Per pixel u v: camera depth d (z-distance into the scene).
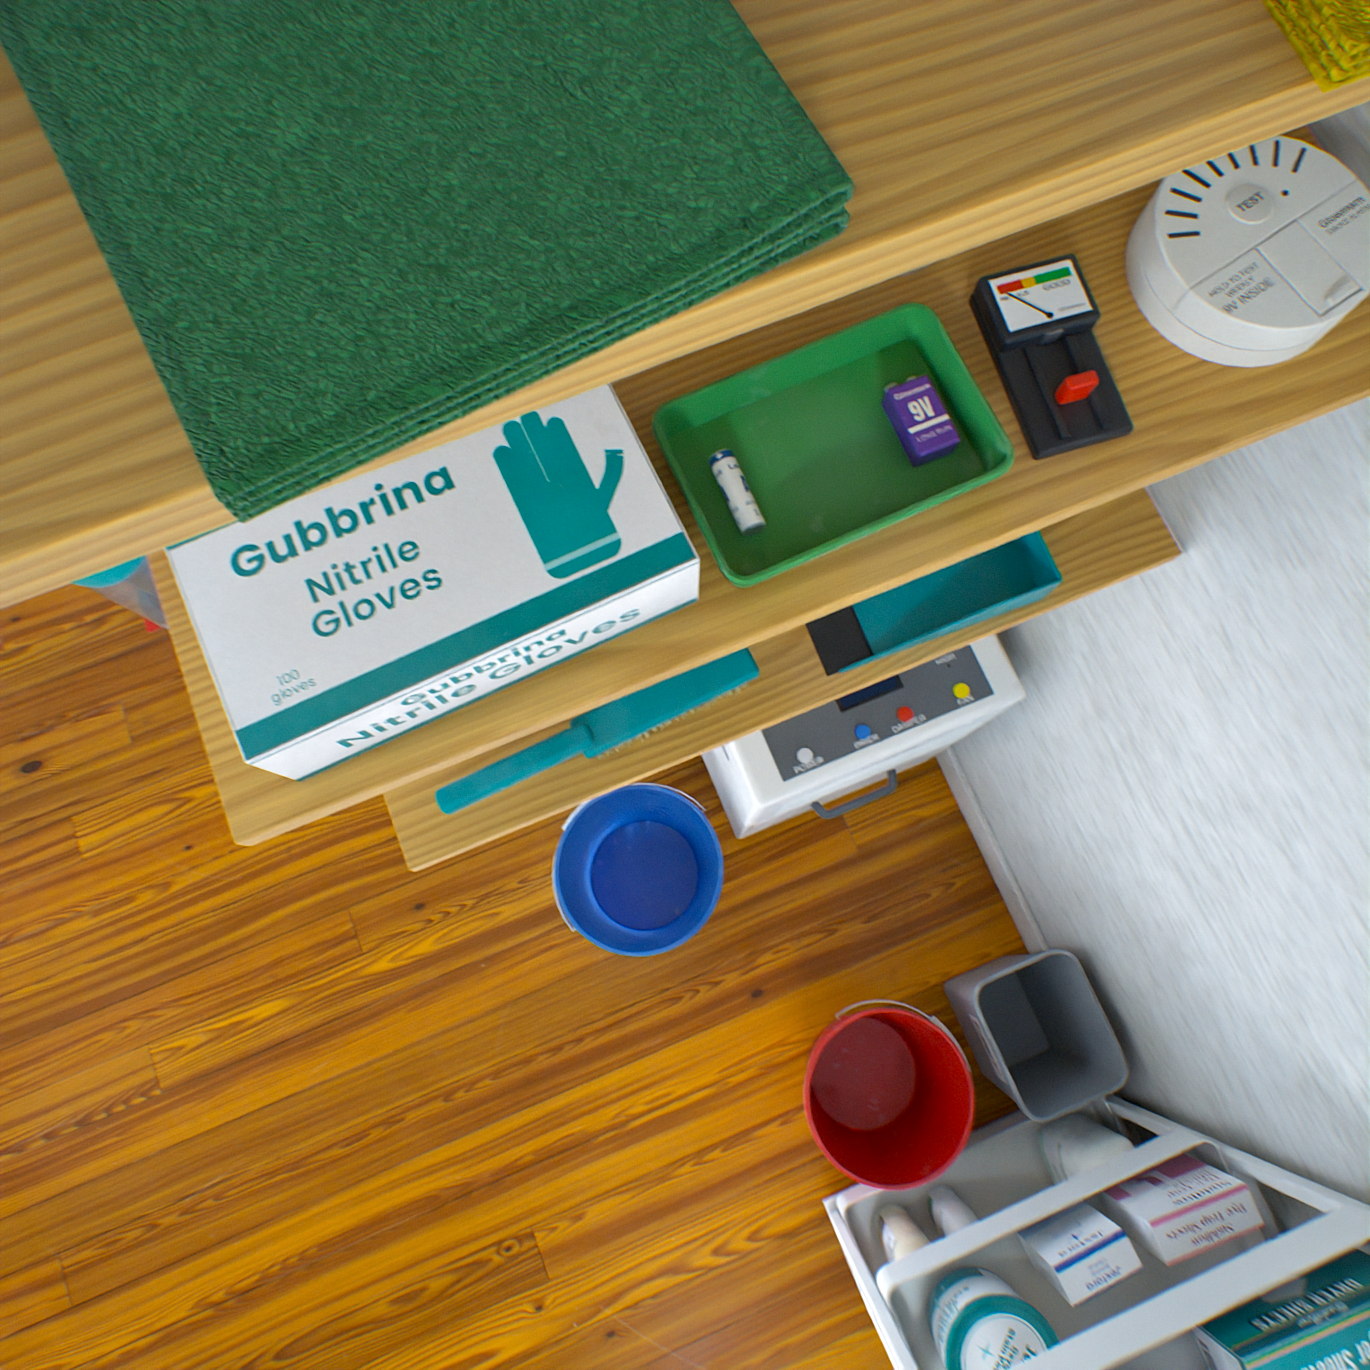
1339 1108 1.021
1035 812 1.506
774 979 1.750
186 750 1.845
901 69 0.236
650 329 0.222
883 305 0.583
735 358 0.575
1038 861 1.574
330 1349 1.615
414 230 0.212
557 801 0.844
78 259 0.224
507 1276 1.640
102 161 0.215
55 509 0.210
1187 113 0.233
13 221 0.226
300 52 0.219
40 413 0.215
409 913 1.776
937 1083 1.614
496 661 0.479
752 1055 1.721
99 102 0.217
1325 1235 0.927
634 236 0.211
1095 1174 1.265
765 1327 1.623
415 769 0.519
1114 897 1.350
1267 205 0.553
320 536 0.479
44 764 1.838
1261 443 0.766
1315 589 0.771
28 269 0.223
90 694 1.870
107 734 1.852
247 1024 1.732
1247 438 0.565
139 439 0.213
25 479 0.211
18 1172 1.676
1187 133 0.235
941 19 0.240
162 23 0.220
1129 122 0.233
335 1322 1.624
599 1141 1.688
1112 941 1.415
